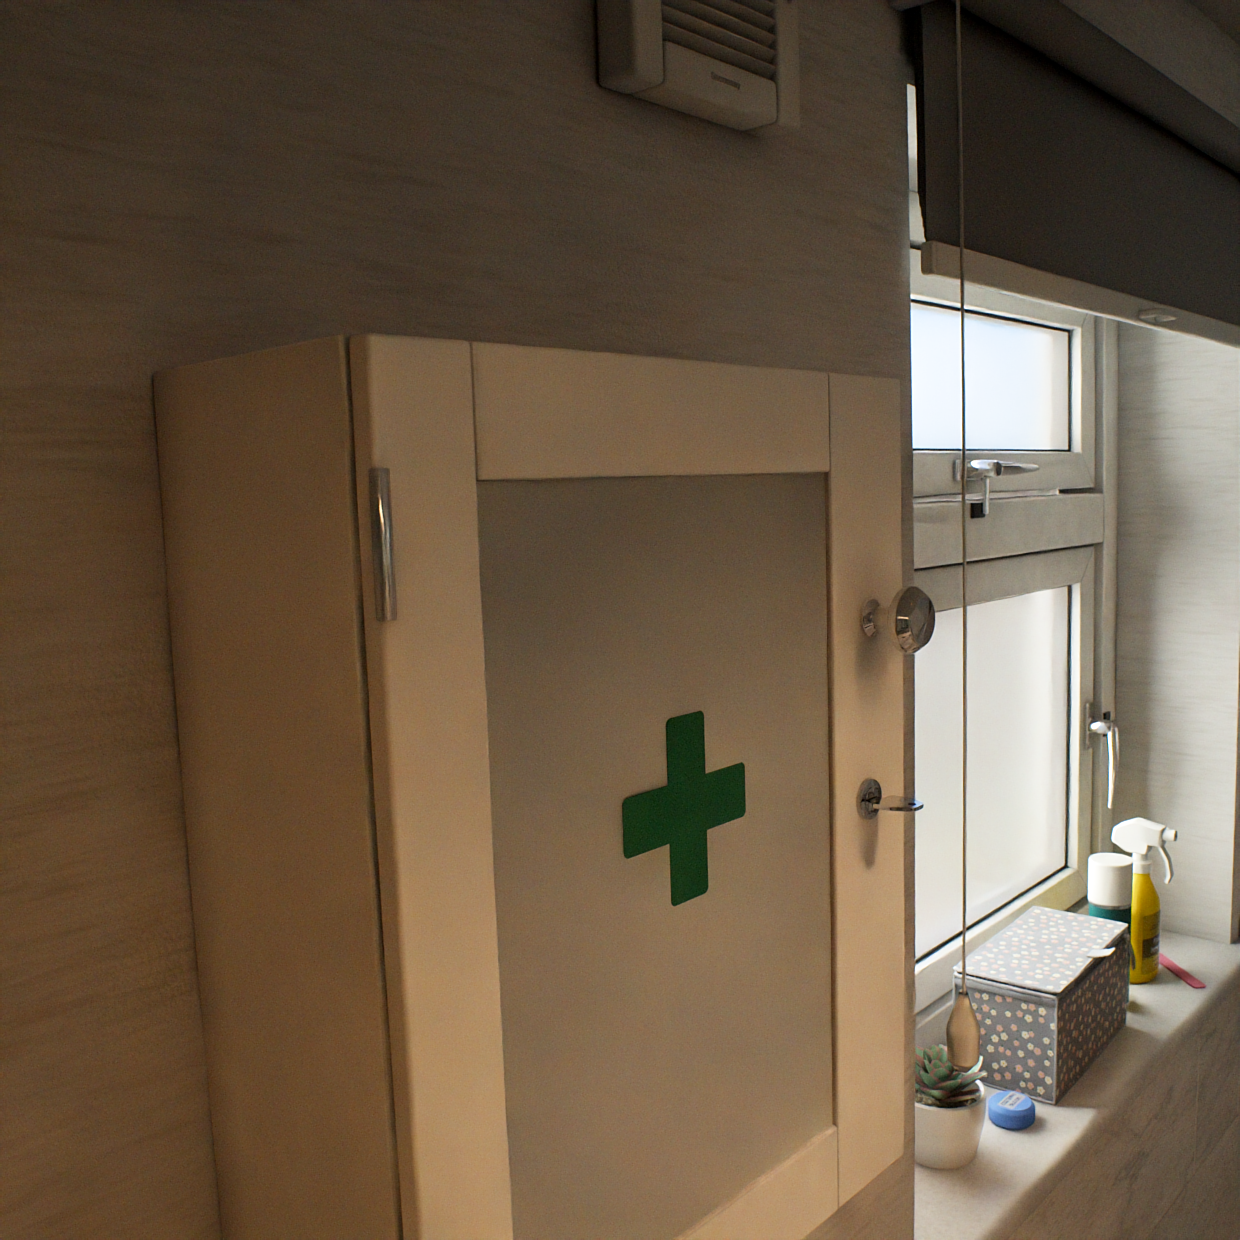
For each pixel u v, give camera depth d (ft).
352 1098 1.432
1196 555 5.422
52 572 1.511
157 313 1.595
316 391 1.330
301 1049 1.502
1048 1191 3.735
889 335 2.977
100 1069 1.584
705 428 1.682
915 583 4.324
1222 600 5.364
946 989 4.670
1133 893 5.099
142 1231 1.636
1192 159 4.446
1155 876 5.694
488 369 1.386
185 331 1.626
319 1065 1.477
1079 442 5.391
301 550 1.382
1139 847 5.107
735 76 2.319
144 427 1.591
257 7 1.677
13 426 1.466
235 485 1.469
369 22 1.816
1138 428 5.541
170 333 1.611
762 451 1.783
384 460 1.285
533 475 1.447
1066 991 4.148
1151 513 5.541
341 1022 1.430
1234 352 5.221
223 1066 1.656
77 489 1.529
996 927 4.975
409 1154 1.367
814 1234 2.931
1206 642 5.430
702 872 1.745
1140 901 5.076
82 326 1.522
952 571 4.528
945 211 3.037
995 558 4.868
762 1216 1.885
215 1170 1.717
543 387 1.451
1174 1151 4.947
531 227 2.083
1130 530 5.615
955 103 3.053
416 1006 1.352
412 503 1.315
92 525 1.546
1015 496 5.248
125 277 1.560
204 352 1.648
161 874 1.638
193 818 1.636
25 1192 1.515
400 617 1.311
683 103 2.287
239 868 1.562
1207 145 4.315
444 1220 1.397
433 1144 1.379
